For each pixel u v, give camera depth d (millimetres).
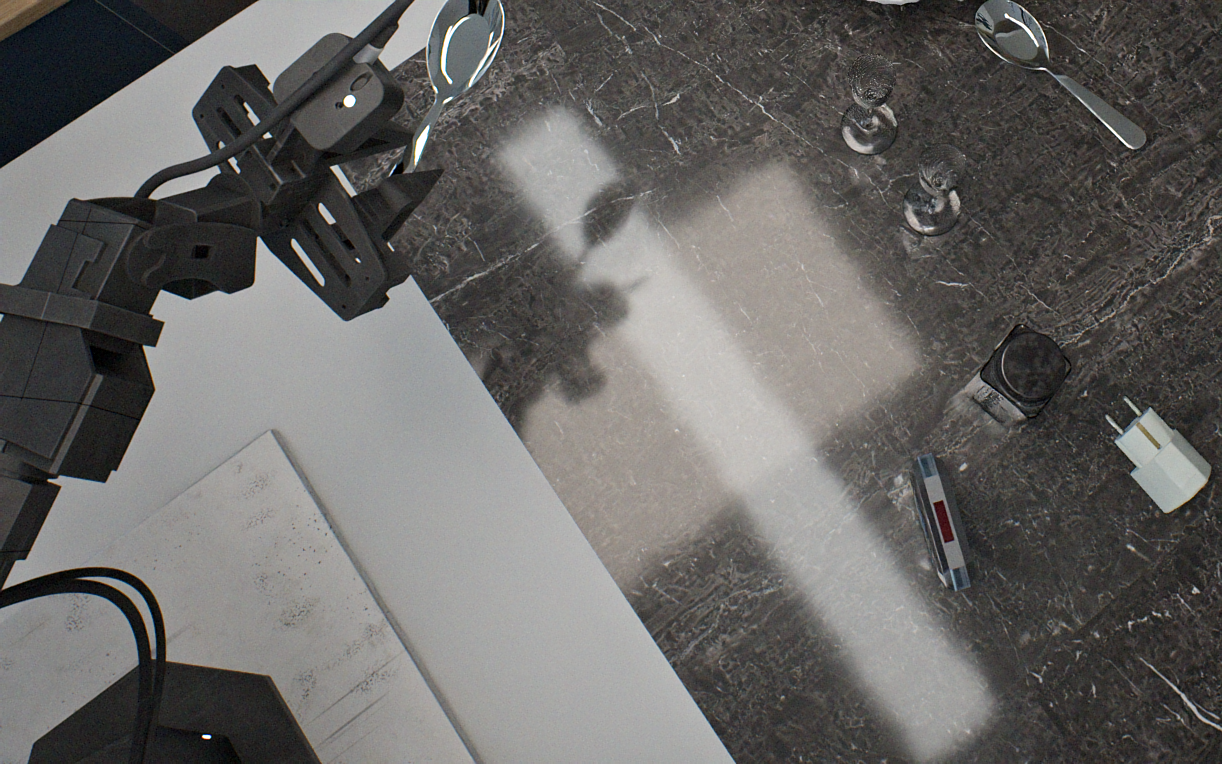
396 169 894
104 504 1091
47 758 1018
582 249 1156
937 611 1079
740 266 1154
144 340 700
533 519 1095
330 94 742
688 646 1068
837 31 1216
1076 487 1108
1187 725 1058
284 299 1141
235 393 1118
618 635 1071
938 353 1137
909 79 1205
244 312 1137
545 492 1101
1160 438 1085
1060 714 1059
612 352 1131
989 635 1074
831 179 1177
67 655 1047
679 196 1170
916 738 1052
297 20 1211
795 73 1204
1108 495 1107
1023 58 1211
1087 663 1070
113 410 673
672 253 1156
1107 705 1061
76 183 1165
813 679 1063
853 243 1162
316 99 743
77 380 662
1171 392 1131
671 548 1088
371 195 821
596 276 1149
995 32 1217
